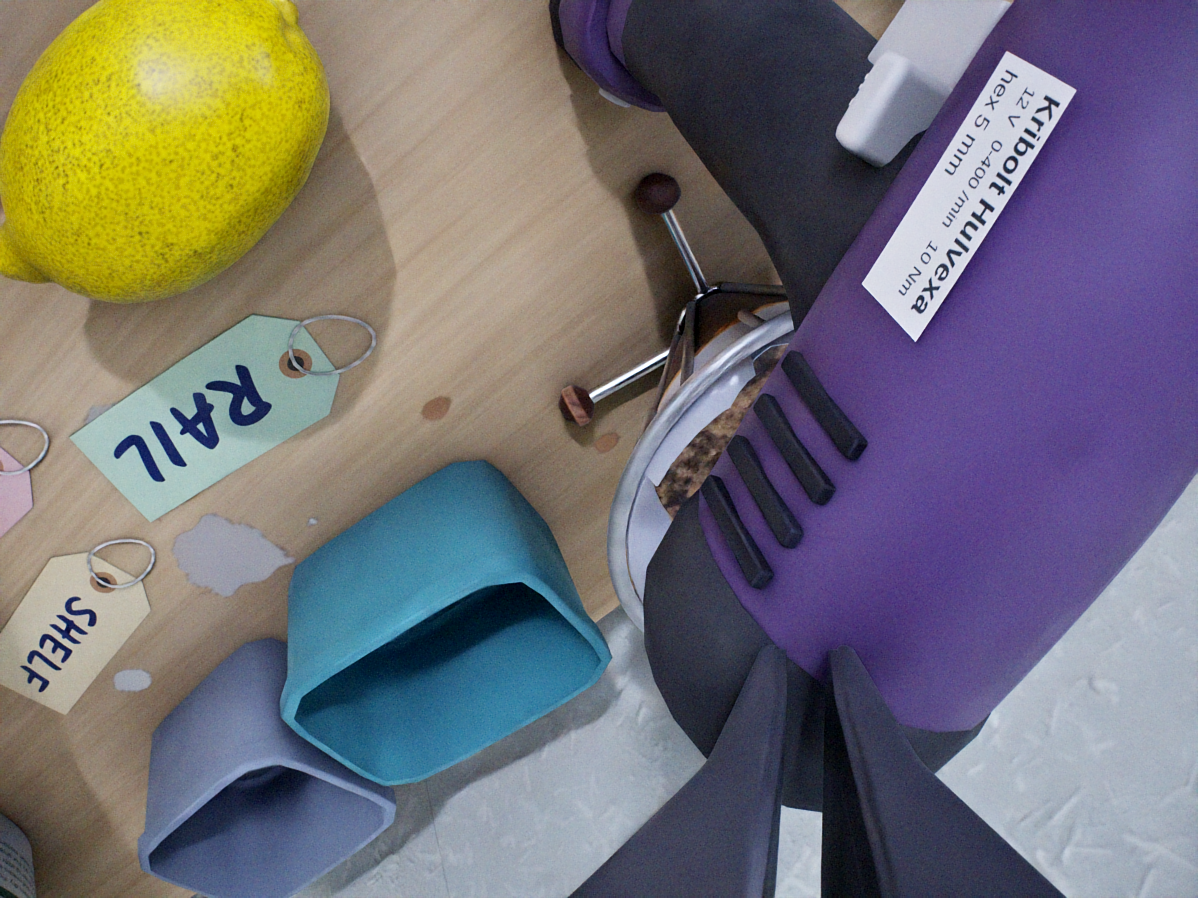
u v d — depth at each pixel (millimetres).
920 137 134
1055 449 104
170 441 317
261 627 376
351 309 309
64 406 298
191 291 289
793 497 125
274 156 211
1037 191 101
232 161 204
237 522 344
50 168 193
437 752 356
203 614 365
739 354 229
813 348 128
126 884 460
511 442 356
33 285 271
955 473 110
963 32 142
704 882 73
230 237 218
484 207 301
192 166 199
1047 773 321
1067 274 99
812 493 120
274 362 311
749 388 281
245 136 203
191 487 330
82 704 376
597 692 470
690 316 307
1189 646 312
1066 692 334
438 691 374
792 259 155
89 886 455
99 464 314
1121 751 308
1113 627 335
